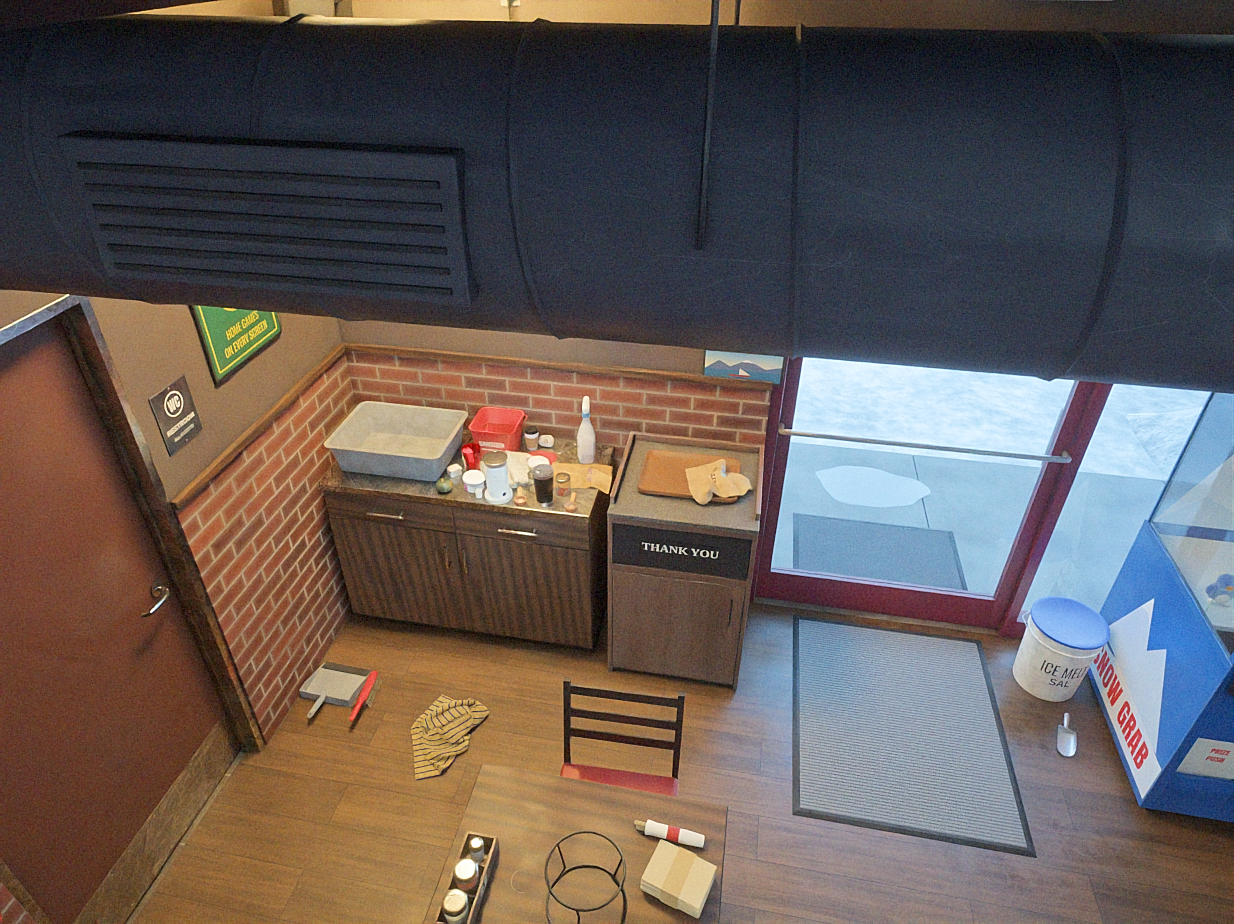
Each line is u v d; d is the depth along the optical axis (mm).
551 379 3517
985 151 761
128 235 953
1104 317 802
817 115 789
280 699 3427
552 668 3711
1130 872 2912
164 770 2873
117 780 2646
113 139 888
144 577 2668
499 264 897
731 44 838
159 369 2527
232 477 2932
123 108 914
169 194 906
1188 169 732
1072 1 2418
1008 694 3581
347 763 3294
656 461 3422
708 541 3151
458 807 3130
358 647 3820
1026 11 2454
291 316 3220
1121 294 783
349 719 3392
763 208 807
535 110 835
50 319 2202
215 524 2864
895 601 3919
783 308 871
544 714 3496
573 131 827
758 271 842
